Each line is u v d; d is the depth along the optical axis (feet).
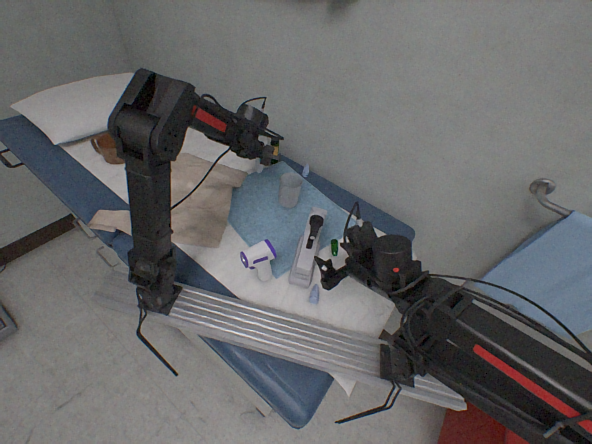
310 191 3.074
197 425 3.682
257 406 3.576
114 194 2.701
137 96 1.246
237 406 3.876
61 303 4.519
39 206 4.836
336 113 2.830
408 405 4.142
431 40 2.009
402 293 1.395
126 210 2.474
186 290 2.043
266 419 3.817
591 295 2.075
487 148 2.176
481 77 1.952
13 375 3.802
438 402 1.760
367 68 2.393
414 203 2.862
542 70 1.747
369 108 2.584
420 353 1.410
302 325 1.974
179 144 1.336
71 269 4.932
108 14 4.184
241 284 2.219
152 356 4.164
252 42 2.972
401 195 2.904
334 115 2.857
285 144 3.539
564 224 1.919
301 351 1.842
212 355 3.455
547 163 1.997
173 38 3.714
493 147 2.147
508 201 2.299
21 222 4.741
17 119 3.316
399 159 2.688
